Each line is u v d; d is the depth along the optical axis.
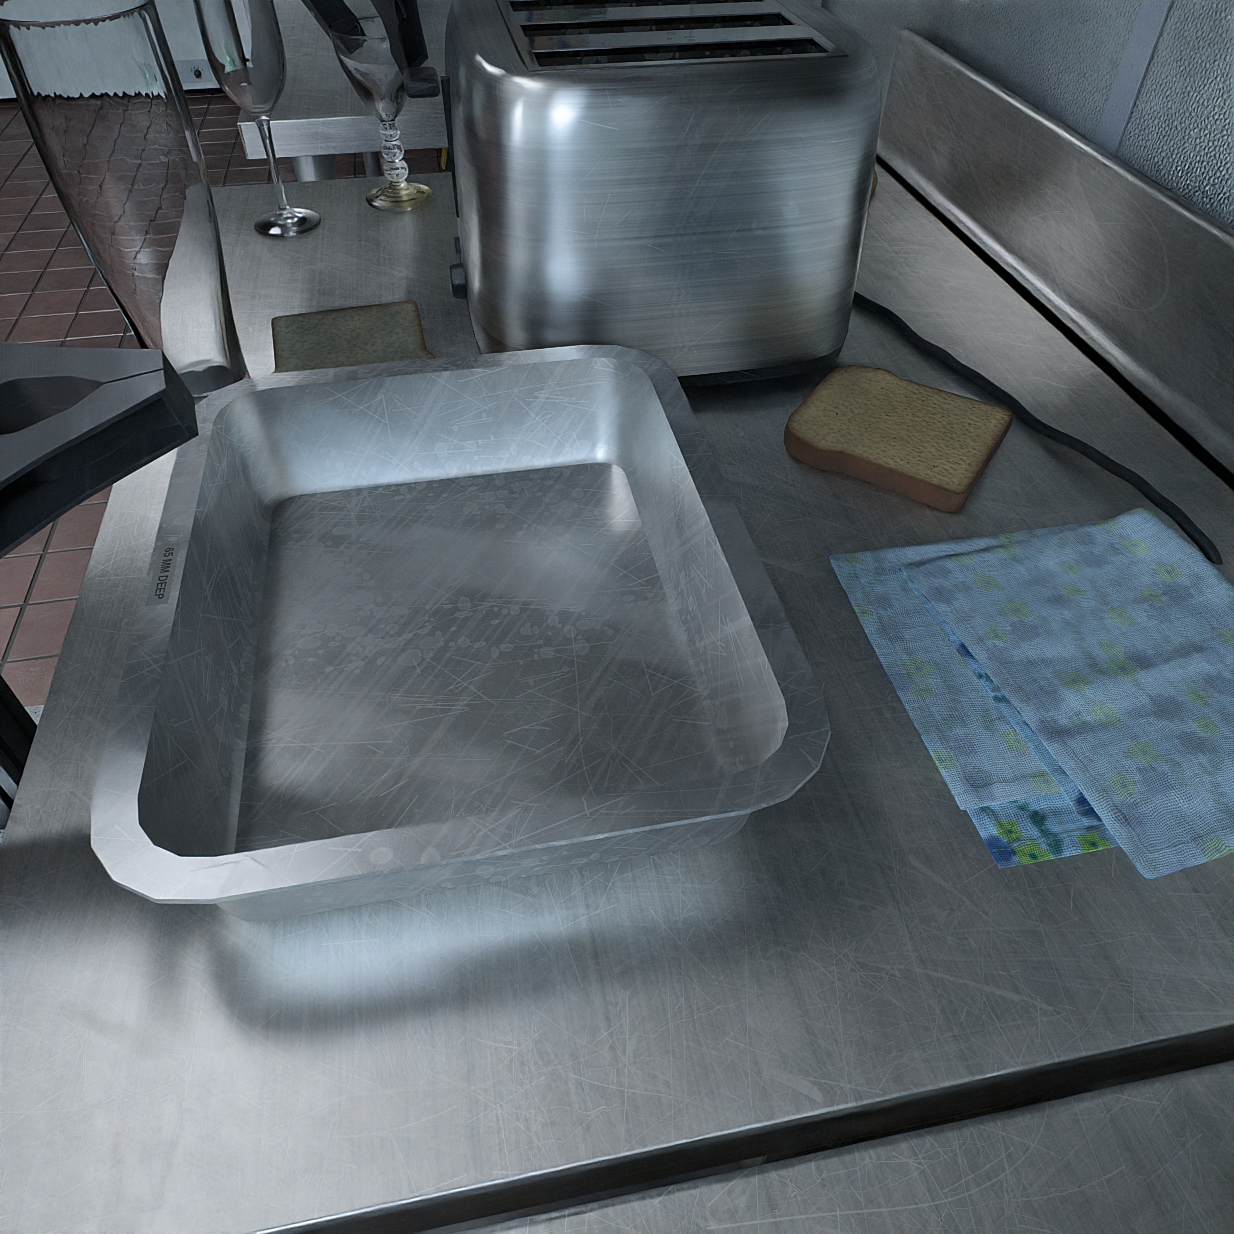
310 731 0.418
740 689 0.393
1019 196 0.748
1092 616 0.468
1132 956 0.347
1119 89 0.659
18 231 2.968
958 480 0.531
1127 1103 0.310
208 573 0.426
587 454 0.564
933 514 0.533
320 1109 0.308
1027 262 0.748
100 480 0.320
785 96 0.507
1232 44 0.567
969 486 0.528
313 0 0.761
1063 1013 0.331
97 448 0.321
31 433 0.301
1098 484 0.554
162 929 0.352
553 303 0.561
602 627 0.465
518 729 0.419
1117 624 0.464
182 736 0.361
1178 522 0.515
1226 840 0.380
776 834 0.383
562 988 0.337
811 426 0.570
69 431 0.301
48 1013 0.330
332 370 0.517
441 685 0.438
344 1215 0.287
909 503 0.540
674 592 0.478
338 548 0.507
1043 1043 0.324
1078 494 0.547
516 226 0.534
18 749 0.751
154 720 0.342
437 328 0.685
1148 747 0.410
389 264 0.761
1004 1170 0.296
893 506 0.538
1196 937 0.352
